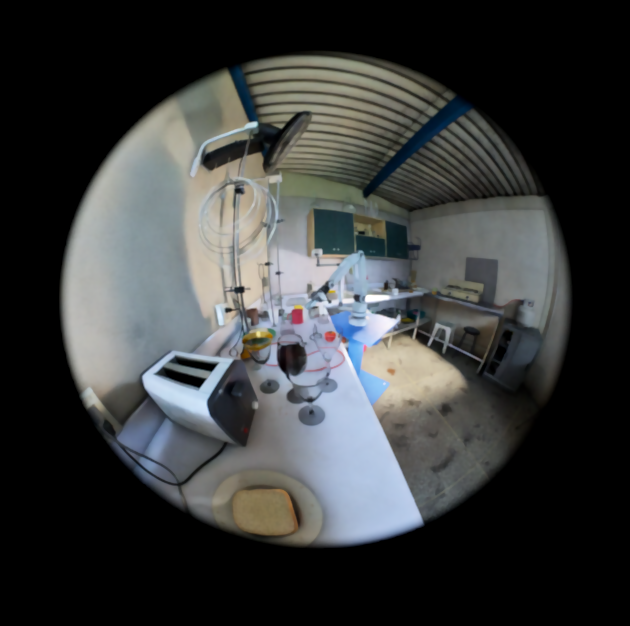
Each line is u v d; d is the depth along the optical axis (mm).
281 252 1865
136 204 129
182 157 206
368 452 188
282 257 1885
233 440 178
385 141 754
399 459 477
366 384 1367
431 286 2177
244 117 403
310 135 831
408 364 1590
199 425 167
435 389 1051
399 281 2190
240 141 317
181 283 403
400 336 2375
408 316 2441
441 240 1791
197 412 153
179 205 313
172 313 351
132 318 179
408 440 616
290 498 80
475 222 1077
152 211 200
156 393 145
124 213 100
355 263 1043
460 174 701
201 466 97
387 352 1946
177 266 375
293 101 365
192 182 332
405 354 1821
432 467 290
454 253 1605
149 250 232
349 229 1728
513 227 495
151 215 202
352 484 112
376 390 1256
